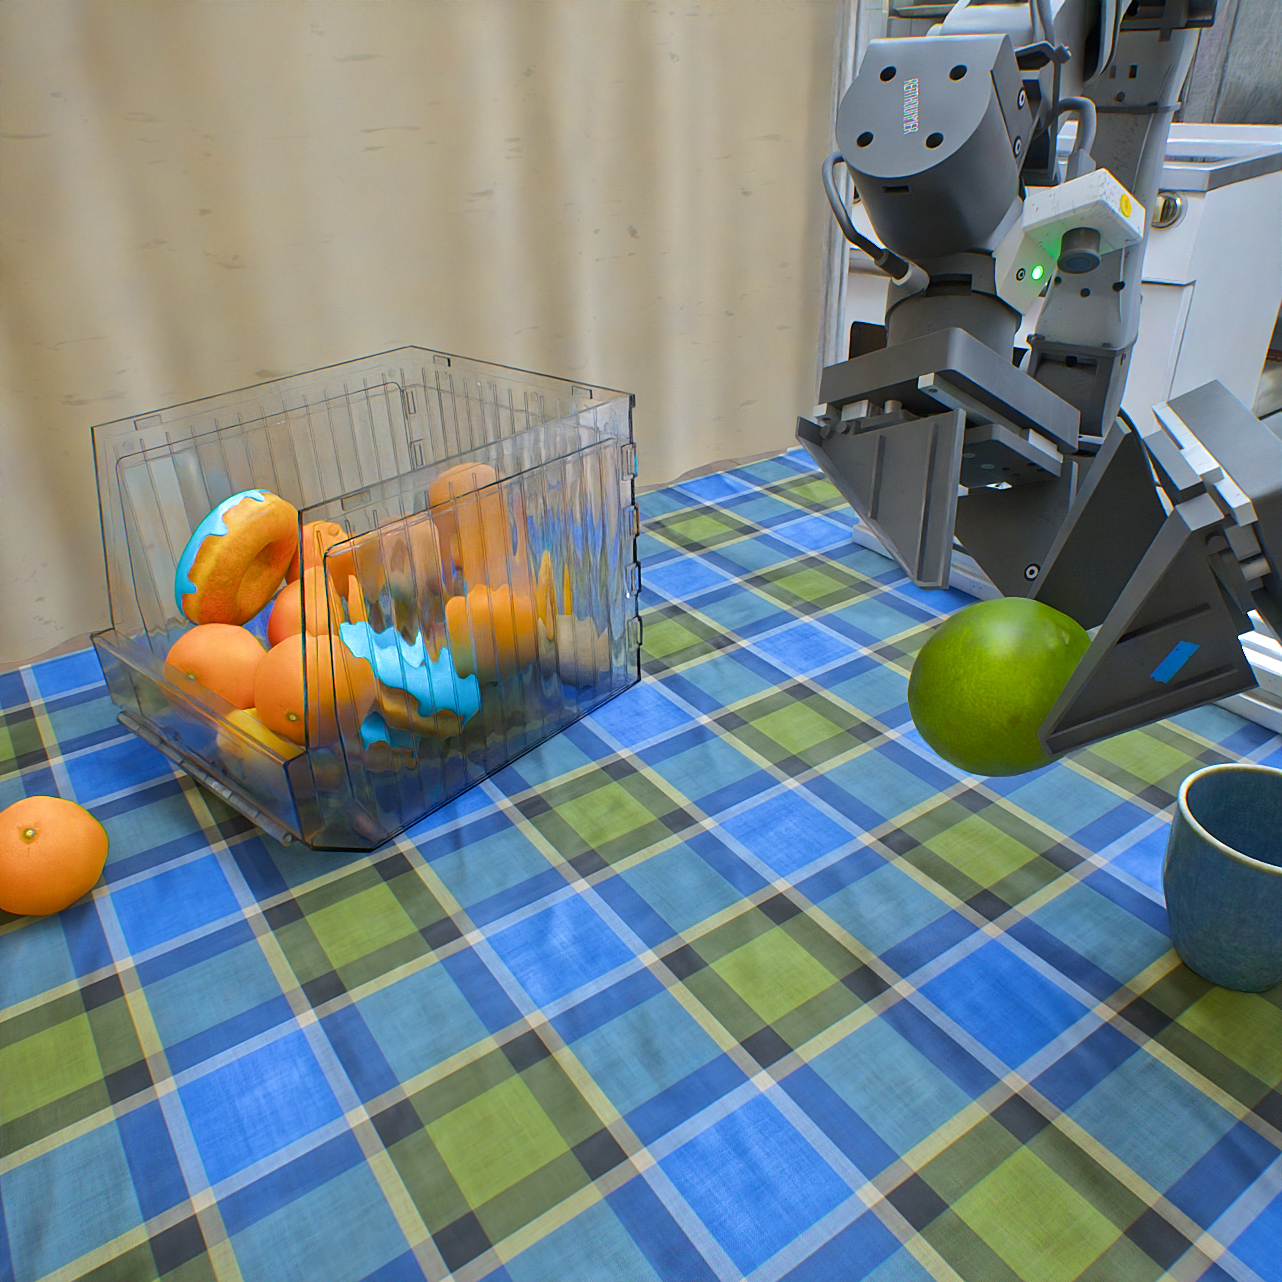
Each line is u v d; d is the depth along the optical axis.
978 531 0.490
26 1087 0.447
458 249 0.844
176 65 0.684
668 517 0.980
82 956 0.513
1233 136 2.296
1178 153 2.095
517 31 0.805
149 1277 0.375
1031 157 0.477
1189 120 2.645
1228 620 0.344
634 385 1.002
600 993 0.484
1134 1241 0.377
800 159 0.998
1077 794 0.603
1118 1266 0.370
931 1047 0.453
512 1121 0.427
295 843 0.583
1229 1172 0.399
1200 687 0.357
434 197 0.820
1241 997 0.472
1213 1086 0.432
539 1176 0.406
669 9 0.863
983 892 0.535
